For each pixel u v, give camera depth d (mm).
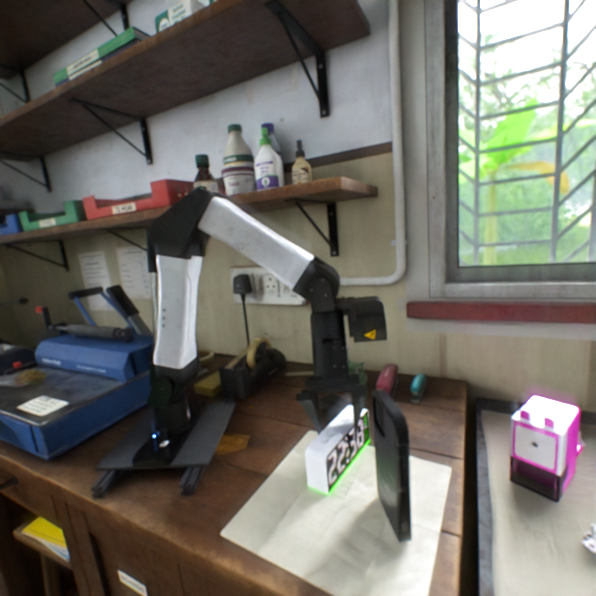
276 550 411
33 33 1099
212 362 1068
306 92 822
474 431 812
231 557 409
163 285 562
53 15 1026
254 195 656
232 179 720
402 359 857
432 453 559
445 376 815
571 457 510
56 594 957
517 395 751
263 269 941
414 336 829
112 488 548
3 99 1425
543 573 394
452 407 684
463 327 770
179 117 1017
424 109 711
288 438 635
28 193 1493
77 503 551
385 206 794
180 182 796
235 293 959
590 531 425
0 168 1557
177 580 503
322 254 896
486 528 457
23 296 1723
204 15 622
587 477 525
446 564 376
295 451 593
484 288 731
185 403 635
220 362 1062
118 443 627
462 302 745
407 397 740
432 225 752
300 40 714
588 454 573
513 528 453
